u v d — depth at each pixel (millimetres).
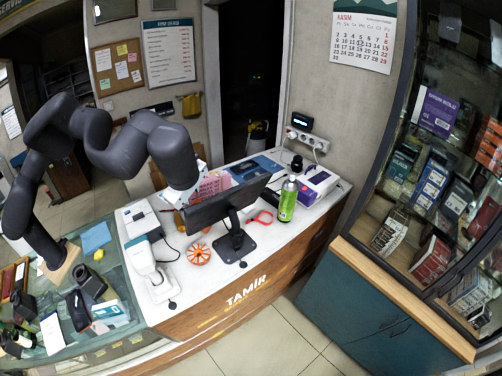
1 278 287
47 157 347
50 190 1847
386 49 479
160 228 597
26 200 280
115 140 261
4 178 1603
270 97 4440
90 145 267
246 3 2773
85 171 2302
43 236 398
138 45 1116
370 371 689
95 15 727
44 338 233
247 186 472
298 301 1132
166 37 1216
